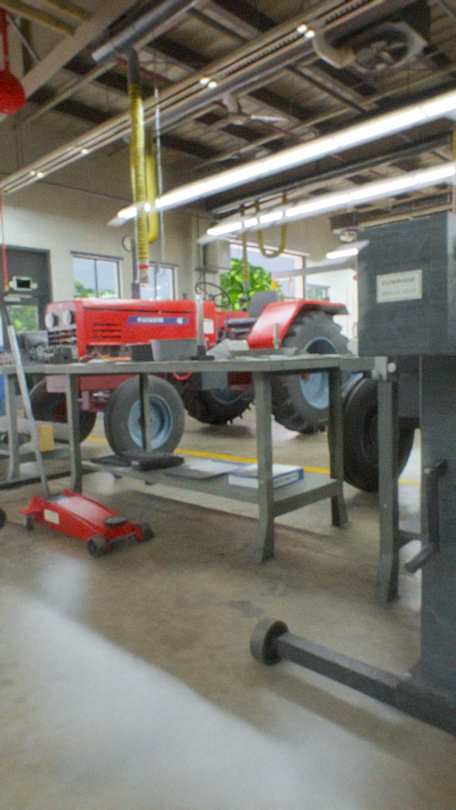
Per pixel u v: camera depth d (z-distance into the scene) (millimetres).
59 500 2776
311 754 1172
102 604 1931
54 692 1425
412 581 2031
